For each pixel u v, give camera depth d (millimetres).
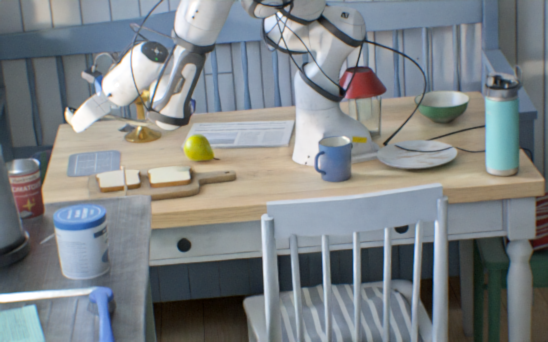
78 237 2411
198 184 3261
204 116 3825
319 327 3123
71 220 2416
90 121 3269
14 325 2279
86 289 2405
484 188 3184
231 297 4449
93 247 2427
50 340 2235
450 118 3606
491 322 3544
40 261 2534
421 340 3074
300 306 2911
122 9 4391
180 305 4415
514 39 4520
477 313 3961
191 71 3123
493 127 3188
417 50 4509
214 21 3056
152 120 3227
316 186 3243
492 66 4327
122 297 2361
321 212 2807
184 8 3061
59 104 4483
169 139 3650
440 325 2979
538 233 3544
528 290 3311
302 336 2951
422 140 3450
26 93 4462
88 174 3418
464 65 4538
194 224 3162
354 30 3262
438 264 2911
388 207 2823
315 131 3357
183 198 3222
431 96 3709
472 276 4009
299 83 3342
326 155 3237
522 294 3308
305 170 3353
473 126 3594
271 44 3328
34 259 2545
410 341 3065
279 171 3358
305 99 3345
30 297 2397
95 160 3517
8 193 2531
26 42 4343
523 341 3355
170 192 3218
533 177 3210
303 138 3383
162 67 3132
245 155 3488
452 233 3258
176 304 4424
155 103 3203
